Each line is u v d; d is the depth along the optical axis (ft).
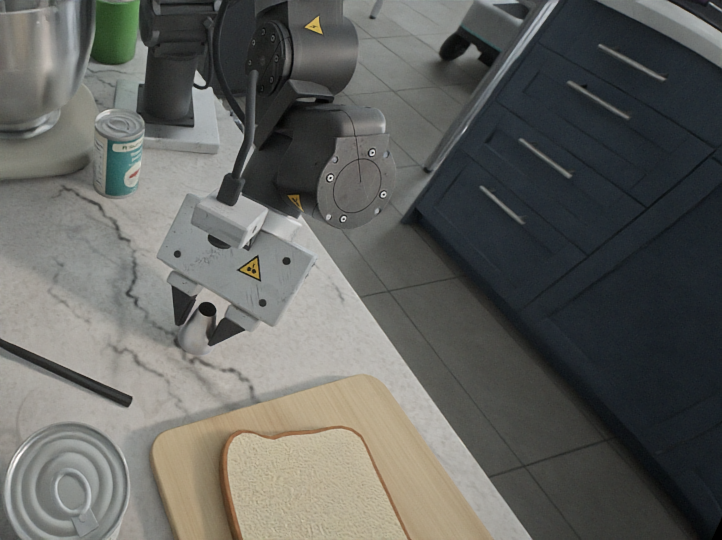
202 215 0.943
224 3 1.153
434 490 1.109
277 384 1.323
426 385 4.707
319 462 1.095
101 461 0.854
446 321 5.242
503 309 5.329
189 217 1.246
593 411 4.628
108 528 0.785
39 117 1.762
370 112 0.945
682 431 3.788
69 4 1.415
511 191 4.820
